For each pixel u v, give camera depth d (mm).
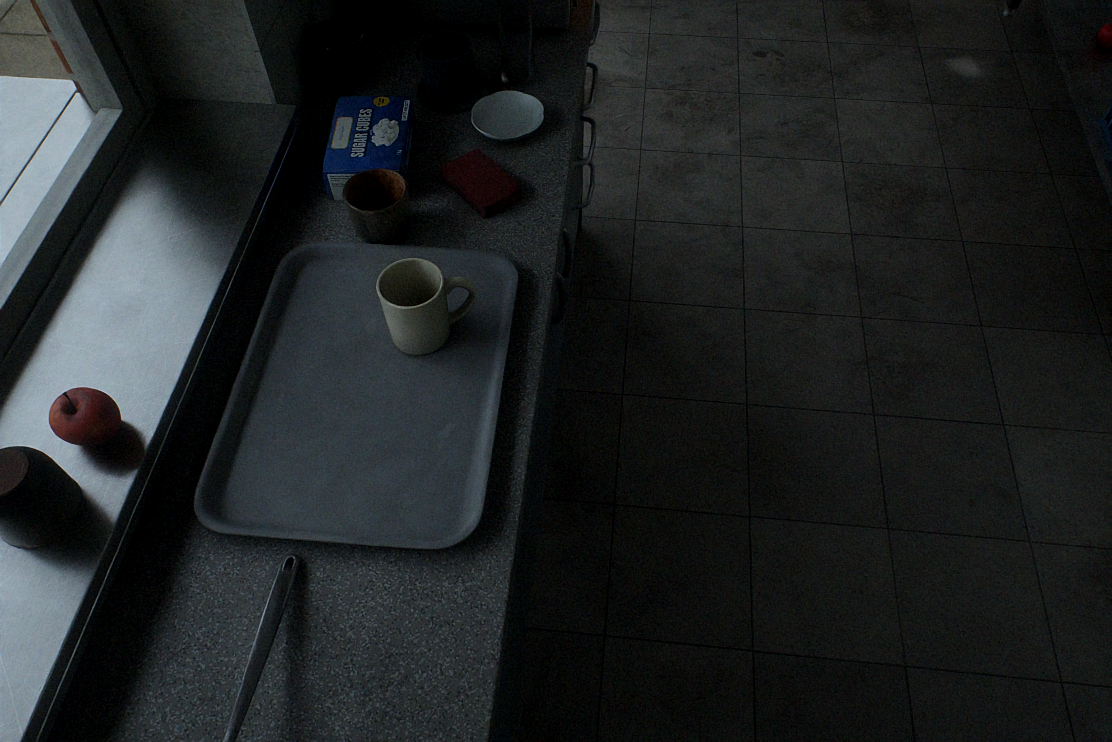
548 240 1218
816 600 1852
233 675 876
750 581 1879
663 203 2552
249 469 1009
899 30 3028
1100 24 2692
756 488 2008
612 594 1866
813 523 1955
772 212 2524
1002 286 2348
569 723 1715
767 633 1813
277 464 1012
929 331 2264
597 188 2593
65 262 1116
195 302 1077
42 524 871
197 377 1055
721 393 2162
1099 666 1763
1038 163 2626
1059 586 1862
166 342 1042
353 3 1563
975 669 1764
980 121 2742
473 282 1170
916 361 2209
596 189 2590
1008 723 1703
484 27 1514
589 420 2122
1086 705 1720
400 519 969
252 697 829
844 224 2491
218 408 1063
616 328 2285
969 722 1705
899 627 1816
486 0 1456
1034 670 1761
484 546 953
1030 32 3009
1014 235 2456
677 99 2828
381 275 1051
